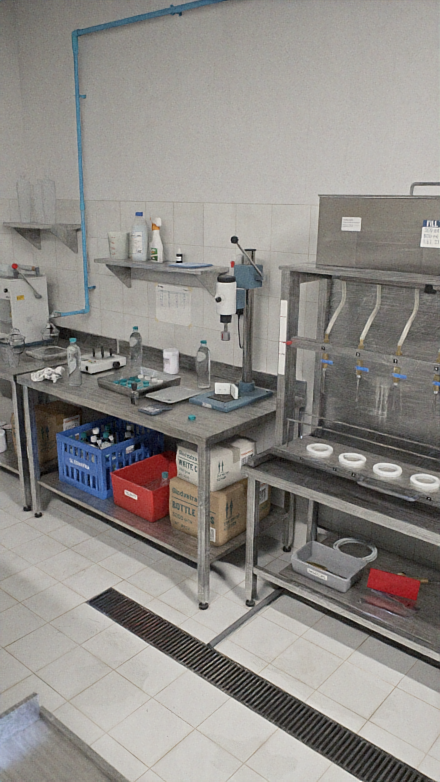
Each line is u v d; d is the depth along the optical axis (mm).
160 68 3128
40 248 4086
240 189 2972
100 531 3364
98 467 3188
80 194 3617
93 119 3517
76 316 4006
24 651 2478
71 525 3422
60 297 4072
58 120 3712
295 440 2724
